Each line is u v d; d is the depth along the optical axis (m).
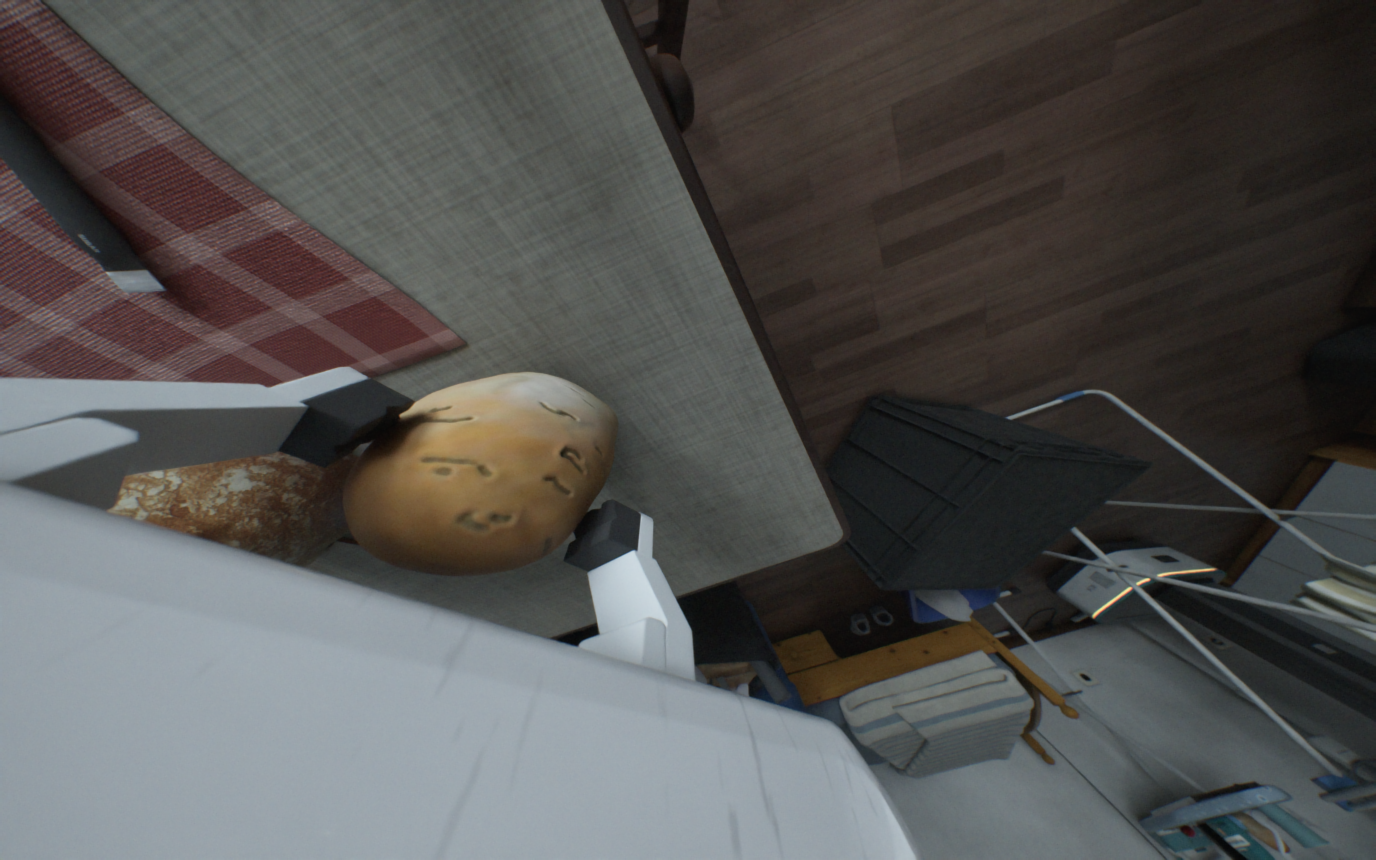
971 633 1.552
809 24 0.596
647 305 0.139
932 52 0.636
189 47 0.089
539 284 0.130
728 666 0.930
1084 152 0.759
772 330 0.895
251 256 0.114
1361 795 0.705
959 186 0.764
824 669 1.638
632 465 0.184
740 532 0.226
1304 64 0.720
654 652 0.062
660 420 0.170
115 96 0.092
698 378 0.160
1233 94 0.733
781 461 0.195
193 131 0.097
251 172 0.103
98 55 0.087
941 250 0.837
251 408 0.050
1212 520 1.753
